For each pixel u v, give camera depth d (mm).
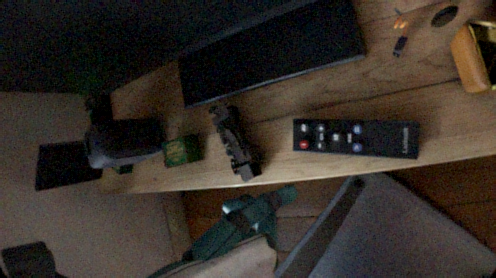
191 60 498
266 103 439
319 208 933
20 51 277
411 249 646
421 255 632
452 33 293
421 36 314
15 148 702
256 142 453
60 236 775
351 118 372
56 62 342
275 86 429
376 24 343
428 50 312
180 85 535
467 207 683
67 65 363
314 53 379
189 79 503
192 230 1259
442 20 271
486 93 253
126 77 489
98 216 912
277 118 433
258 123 450
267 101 438
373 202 697
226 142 455
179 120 542
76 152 604
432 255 616
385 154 329
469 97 289
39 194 745
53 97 837
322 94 391
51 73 374
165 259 1133
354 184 671
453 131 303
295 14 389
